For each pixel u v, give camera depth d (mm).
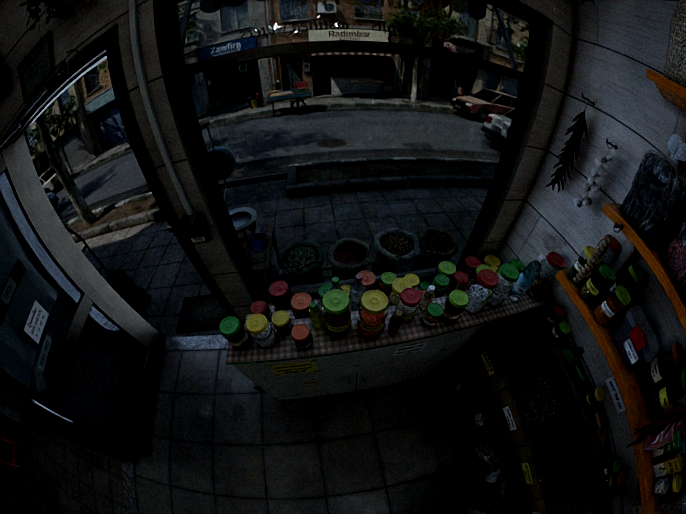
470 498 998
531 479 561
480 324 970
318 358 953
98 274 1149
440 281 1171
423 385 1634
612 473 321
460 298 885
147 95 505
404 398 1573
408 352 1083
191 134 714
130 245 2829
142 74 446
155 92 521
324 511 1023
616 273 603
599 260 587
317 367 1038
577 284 630
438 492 1075
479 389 1297
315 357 940
